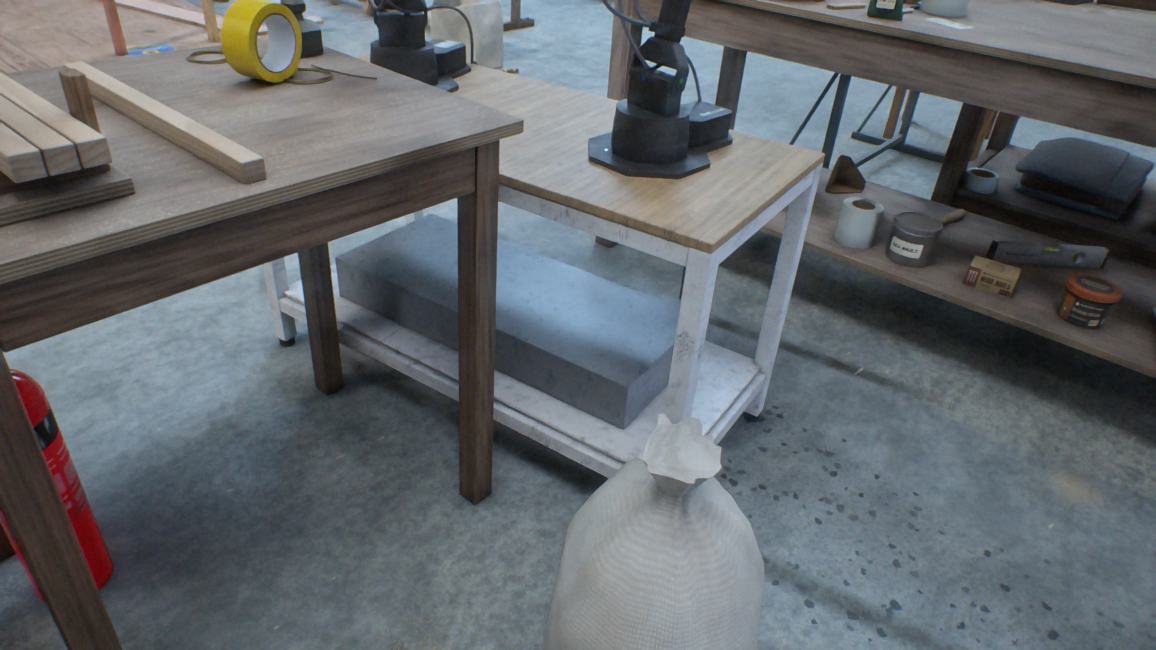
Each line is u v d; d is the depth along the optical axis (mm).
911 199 2279
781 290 1512
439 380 1528
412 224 1850
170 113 902
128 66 1121
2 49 3499
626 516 887
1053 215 2300
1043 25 1715
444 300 1566
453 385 1516
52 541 806
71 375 1676
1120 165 2419
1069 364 1979
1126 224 2278
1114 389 1897
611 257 2312
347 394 1684
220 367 1735
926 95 4144
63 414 1569
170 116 894
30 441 745
